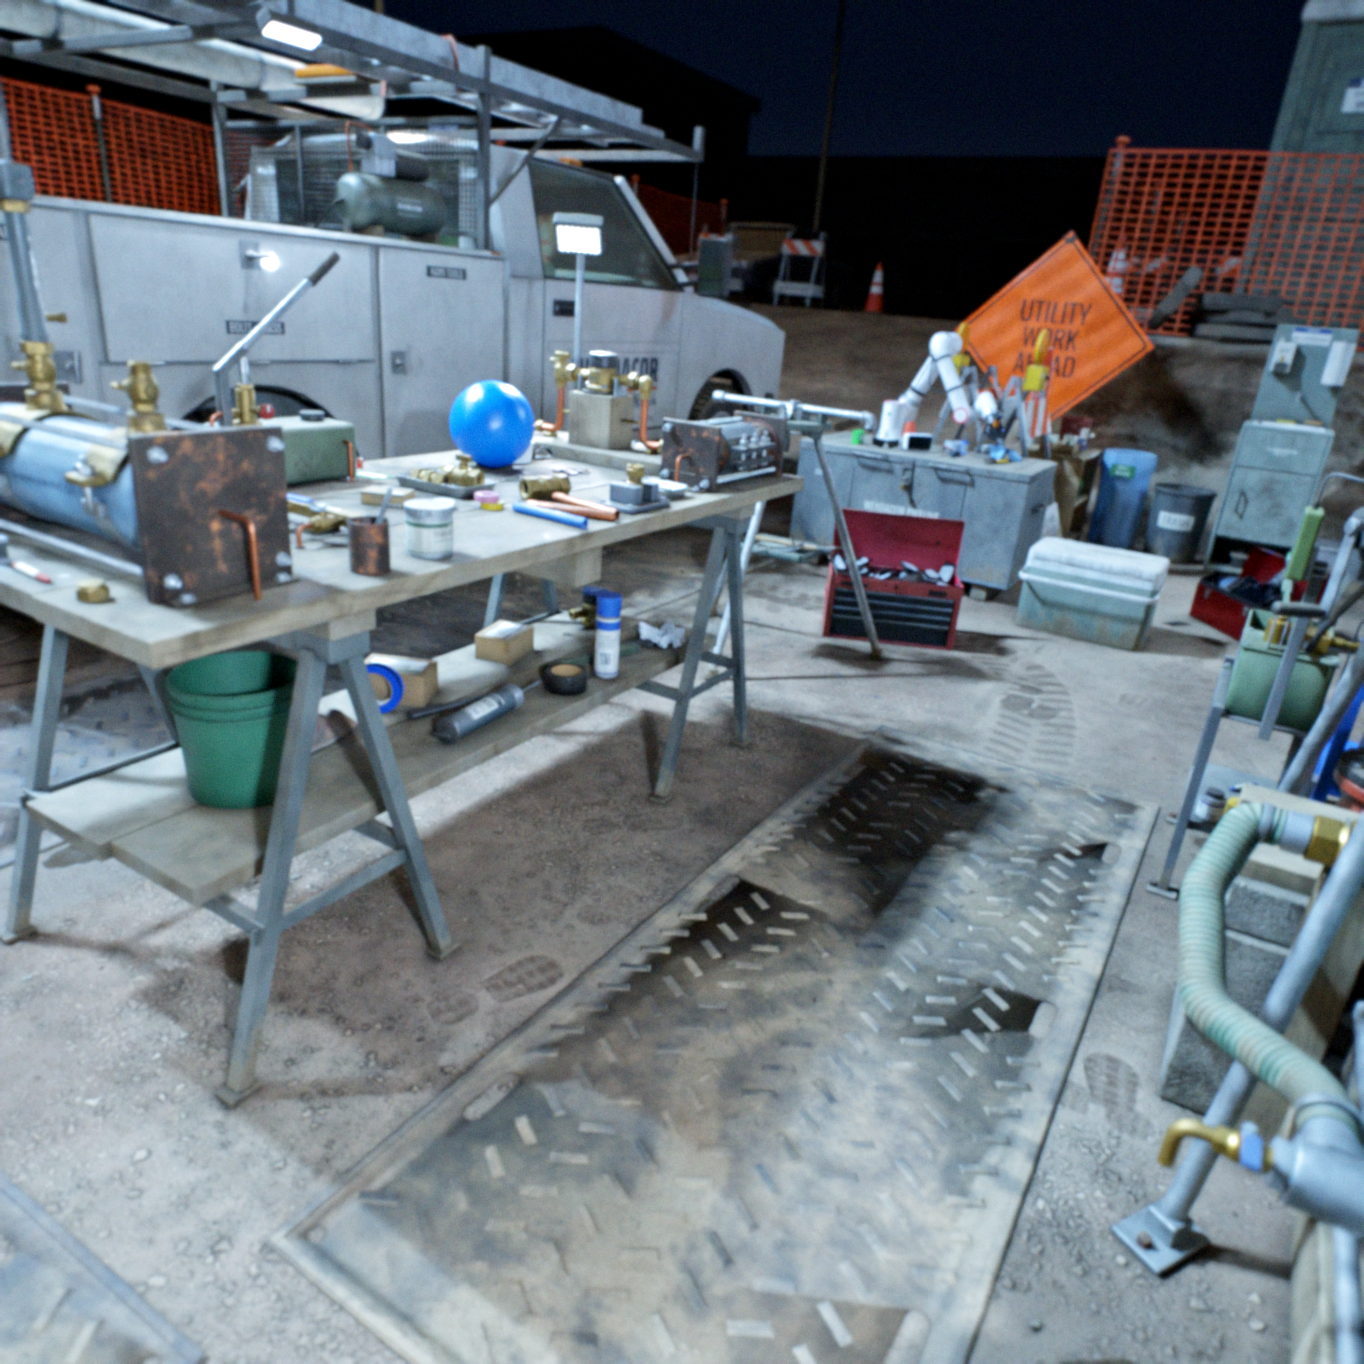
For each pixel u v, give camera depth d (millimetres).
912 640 4174
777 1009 1939
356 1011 1853
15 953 1929
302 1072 1703
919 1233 1493
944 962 2130
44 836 2319
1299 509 5611
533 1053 1777
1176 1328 1388
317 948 2016
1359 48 6459
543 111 4486
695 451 2476
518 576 4685
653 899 2274
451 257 4131
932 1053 1862
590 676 2625
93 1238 1386
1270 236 7018
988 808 2825
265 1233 1413
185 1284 1334
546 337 4824
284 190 5139
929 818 2740
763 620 4362
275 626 1383
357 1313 1310
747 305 13569
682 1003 1939
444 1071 1731
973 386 6067
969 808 2815
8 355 2812
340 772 2013
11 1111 1576
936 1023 1941
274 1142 1562
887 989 2029
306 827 1805
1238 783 2647
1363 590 2074
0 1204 1418
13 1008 1790
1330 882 1365
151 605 1356
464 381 4381
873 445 5177
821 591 4890
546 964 2026
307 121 4733
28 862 1949
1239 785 2603
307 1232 1420
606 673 2611
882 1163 1611
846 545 3816
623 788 2773
